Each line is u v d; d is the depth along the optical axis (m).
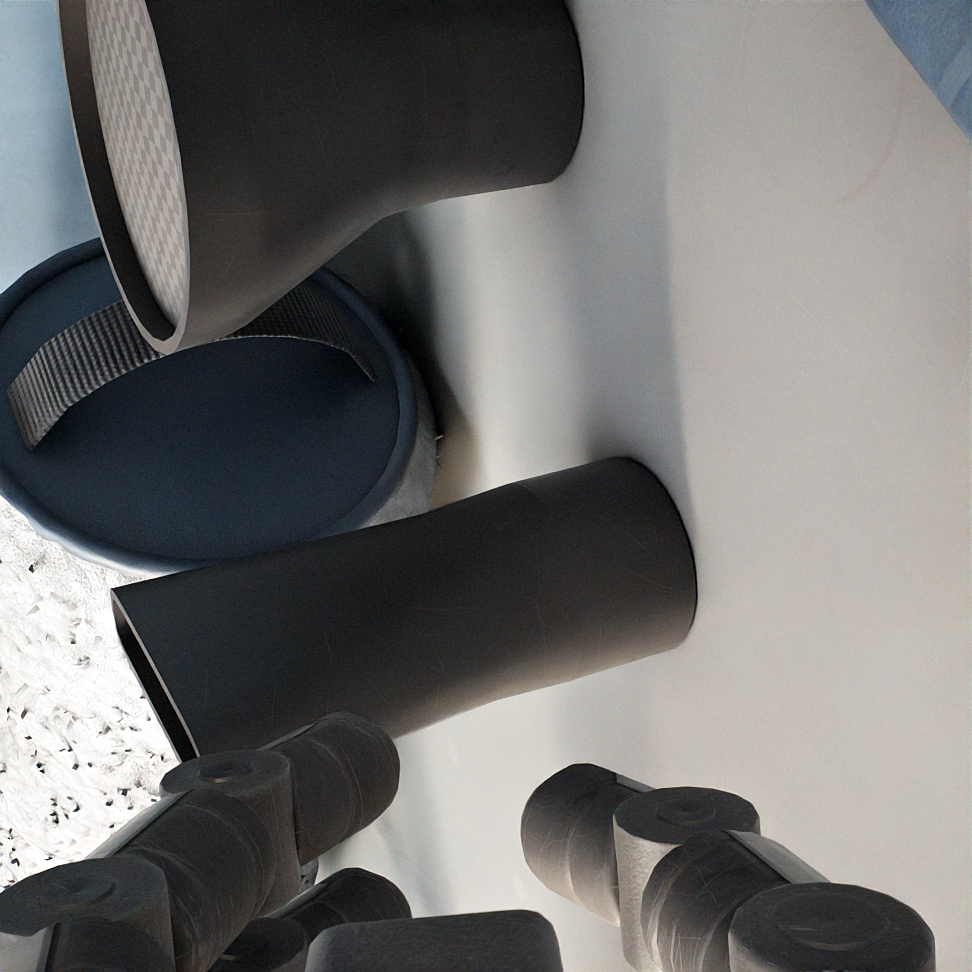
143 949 0.141
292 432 0.414
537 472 0.396
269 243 0.291
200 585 0.324
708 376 0.310
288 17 0.288
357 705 0.291
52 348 0.391
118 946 0.139
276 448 0.410
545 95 0.327
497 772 0.473
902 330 0.253
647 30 0.304
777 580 0.304
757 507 0.304
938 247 0.241
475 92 0.319
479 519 0.326
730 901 0.164
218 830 0.168
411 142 0.315
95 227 0.509
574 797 0.197
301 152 0.289
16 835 0.534
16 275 0.513
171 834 0.164
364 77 0.301
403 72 0.310
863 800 0.294
